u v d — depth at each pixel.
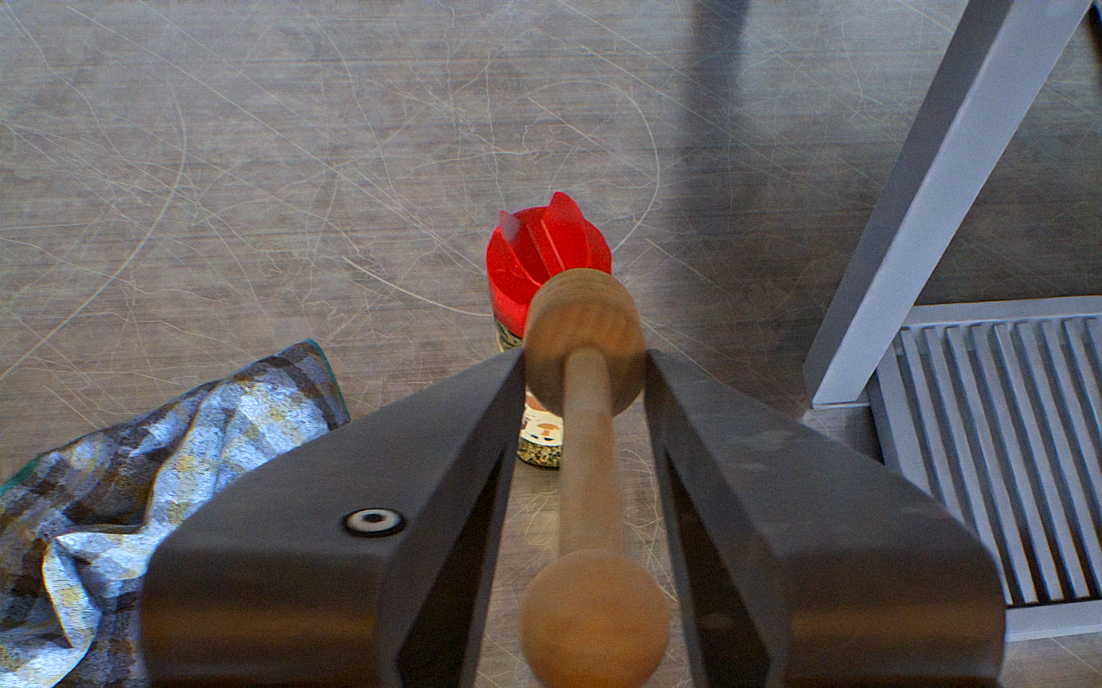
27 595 0.380
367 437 0.098
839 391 0.450
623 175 0.498
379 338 0.450
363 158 0.486
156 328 0.441
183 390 0.431
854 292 0.390
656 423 0.134
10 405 0.420
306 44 0.508
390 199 0.478
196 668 0.073
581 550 0.071
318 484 0.086
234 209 0.467
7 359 0.428
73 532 0.354
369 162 0.485
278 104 0.492
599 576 0.067
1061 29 0.266
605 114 0.511
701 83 0.526
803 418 0.458
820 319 0.479
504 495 0.130
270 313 0.449
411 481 0.089
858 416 0.462
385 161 0.486
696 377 0.124
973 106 0.289
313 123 0.490
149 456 0.390
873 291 0.375
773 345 0.471
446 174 0.487
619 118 0.511
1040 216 0.517
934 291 0.492
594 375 0.124
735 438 0.103
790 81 0.533
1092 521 0.450
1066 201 0.523
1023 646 0.429
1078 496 0.435
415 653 0.111
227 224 0.464
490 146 0.496
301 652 0.073
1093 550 0.426
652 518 0.432
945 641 0.076
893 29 0.555
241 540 0.075
